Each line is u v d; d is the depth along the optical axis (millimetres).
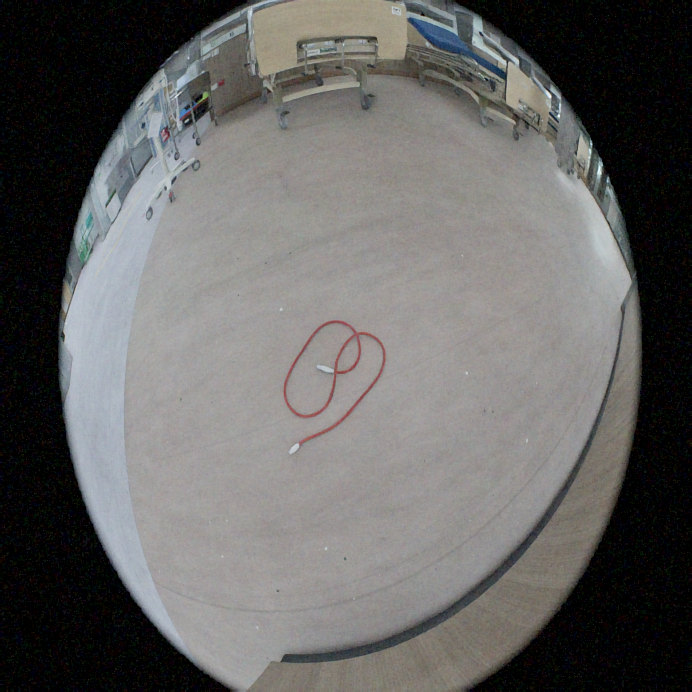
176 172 1195
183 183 1283
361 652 335
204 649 245
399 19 567
